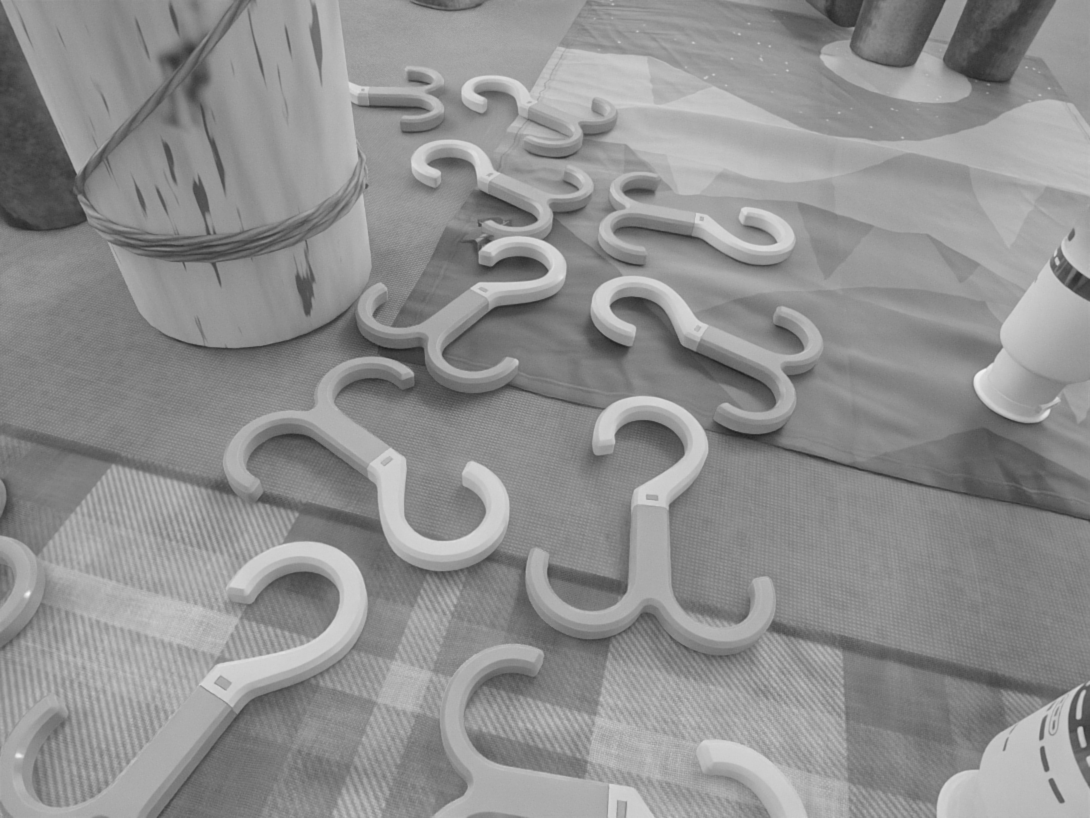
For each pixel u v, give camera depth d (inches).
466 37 20.66
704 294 12.84
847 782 7.46
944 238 15.01
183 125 8.48
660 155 16.53
